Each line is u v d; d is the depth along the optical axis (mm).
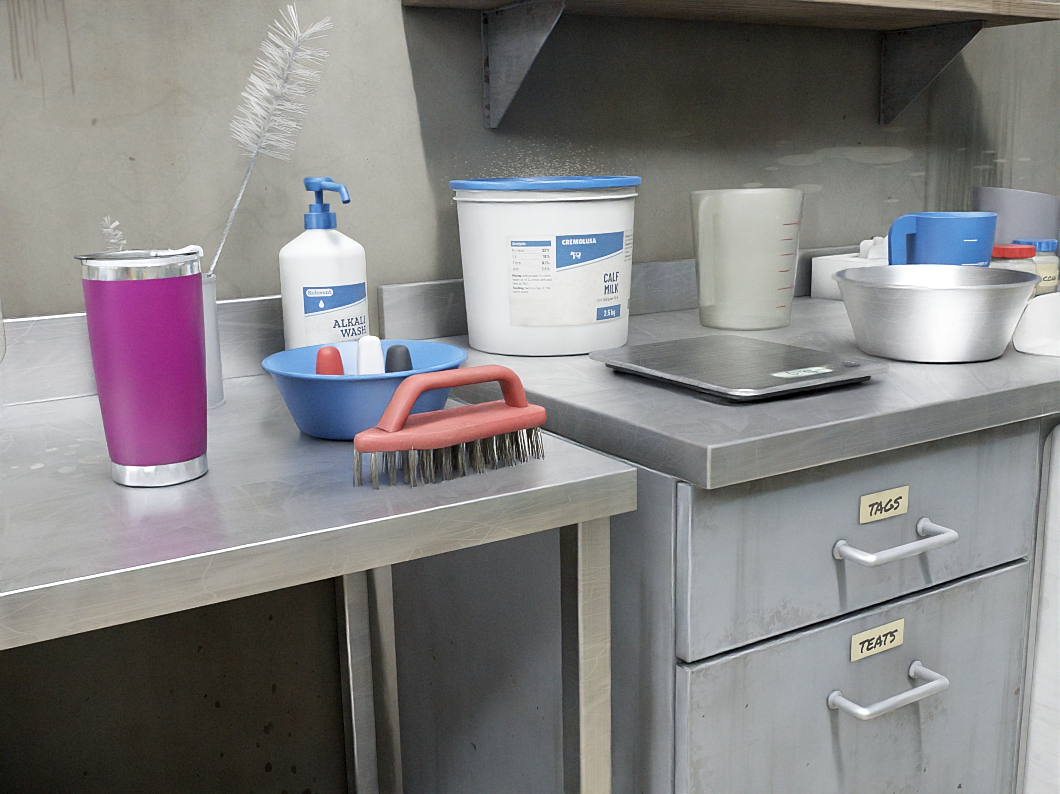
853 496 1018
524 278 1255
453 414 910
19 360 1175
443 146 1400
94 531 774
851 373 1061
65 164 1179
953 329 1162
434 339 1414
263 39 1263
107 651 1289
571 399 1058
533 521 856
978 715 1178
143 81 1205
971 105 1889
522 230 1242
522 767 1221
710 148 1617
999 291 1145
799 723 1033
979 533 1124
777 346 1208
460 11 1381
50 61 1154
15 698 1245
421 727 1446
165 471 873
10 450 997
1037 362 1185
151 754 1337
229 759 1391
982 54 1882
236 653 1372
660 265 1586
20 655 1240
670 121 1573
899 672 1097
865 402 1019
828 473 995
